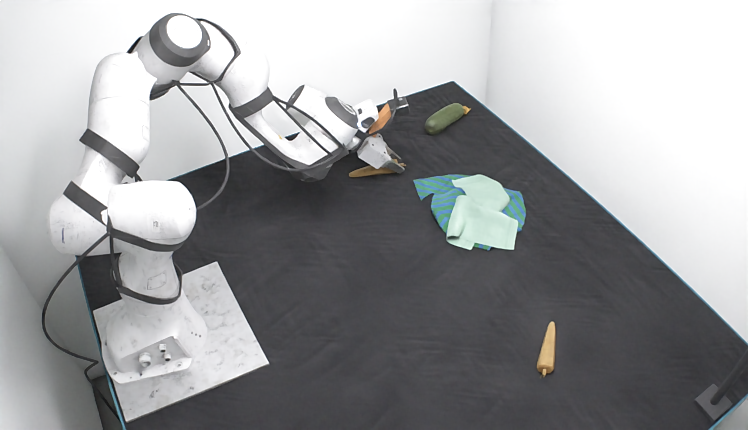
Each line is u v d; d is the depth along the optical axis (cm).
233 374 112.1
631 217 161.3
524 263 130.2
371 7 167.6
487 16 188.0
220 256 135.3
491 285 126.4
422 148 159.7
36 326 164.9
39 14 125.1
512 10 177.4
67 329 188.5
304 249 135.9
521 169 152.3
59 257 170.1
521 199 144.2
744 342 110.4
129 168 97.9
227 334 118.9
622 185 160.6
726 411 99.7
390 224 140.4
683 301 119.7
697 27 116.9
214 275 130.2
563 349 113.8
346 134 128.4
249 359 114.6
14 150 142.7
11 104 134.9
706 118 124.3
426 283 127.6
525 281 126.6
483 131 164.0
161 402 107.6
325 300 125.5
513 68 188.9
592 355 112.3
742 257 126.3
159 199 91.6
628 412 102.5
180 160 170.6
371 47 176.4
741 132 115.9
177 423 105.3
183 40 100.7
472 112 170.5
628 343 113.5
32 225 158.9
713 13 111.2
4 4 119.0
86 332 193.4
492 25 190.2
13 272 160.9
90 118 95.9
